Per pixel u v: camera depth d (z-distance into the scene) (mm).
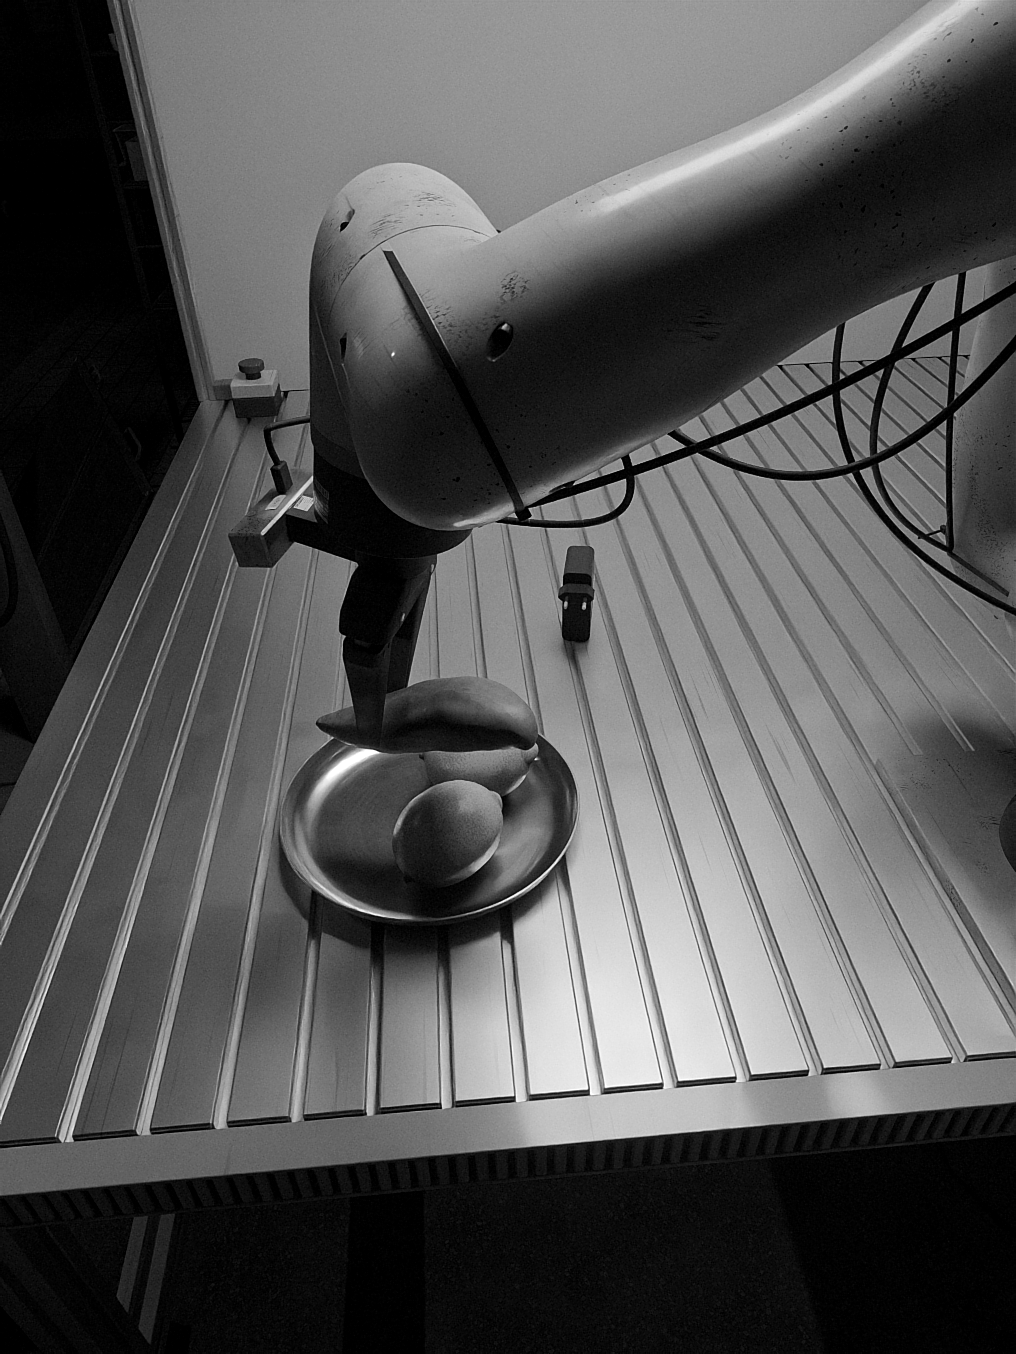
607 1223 1236
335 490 533
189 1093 611
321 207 1456
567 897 746
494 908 697
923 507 1228
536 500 405
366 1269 1199
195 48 1322
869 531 1180
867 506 1254
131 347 4182
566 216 358
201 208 1444
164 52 1322
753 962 680
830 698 930
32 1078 622
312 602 1080
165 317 4533
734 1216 1239
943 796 791
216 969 686
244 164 1413
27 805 827
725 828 801
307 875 742
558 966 681
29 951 703
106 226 6204
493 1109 601
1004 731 887
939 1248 1202
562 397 357
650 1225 1233
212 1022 652
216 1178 573
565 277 348
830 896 726
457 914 716
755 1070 614
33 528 2598
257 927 730
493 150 1428
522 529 1207
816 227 349
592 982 670
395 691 694
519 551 1162
